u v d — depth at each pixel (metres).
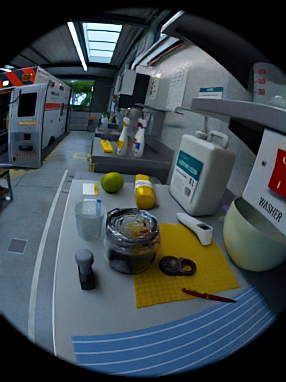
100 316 0.215
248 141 0.238
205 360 0.142
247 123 0.176
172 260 0.345
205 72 0.765
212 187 0.501
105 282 0.283
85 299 0.238
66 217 0.429
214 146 0.444
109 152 1.170
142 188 0.552
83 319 0.201
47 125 3.833
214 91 0.715
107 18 1.705
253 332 0.177
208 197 0.517
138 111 2.222
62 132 6.097
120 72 5.570
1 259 1.014
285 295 0.248
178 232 0.464
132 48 3.428
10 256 1.091
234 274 0.336
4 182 2.127
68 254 0.321
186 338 0.190
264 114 0.125
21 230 1.419
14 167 2.714
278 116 0.108
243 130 0.225
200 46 0.390
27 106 2.347
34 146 2.623
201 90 0.824
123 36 2.776
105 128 2.085
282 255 0.239
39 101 2.242
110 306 0.237
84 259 0.234
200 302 0.264
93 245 0.364
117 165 1.136
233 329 0.196
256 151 0.252
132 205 0.552
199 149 0.490
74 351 0.139
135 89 1.831
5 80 1.852
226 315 0.230
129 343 0.176
